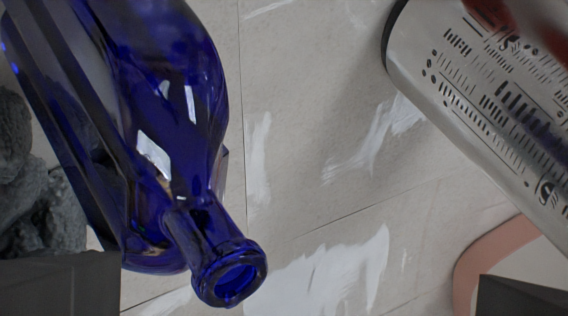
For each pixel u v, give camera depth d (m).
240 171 0.825
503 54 0.709
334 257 0.981
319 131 0.843
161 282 0.871
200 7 0.692
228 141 0.795
